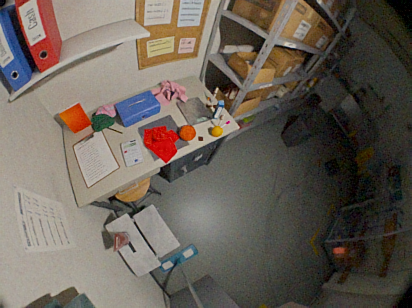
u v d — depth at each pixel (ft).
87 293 0.927
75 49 1.075
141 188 3.210
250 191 5.291
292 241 4.707
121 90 2.902
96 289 1.129
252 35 3.249
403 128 3.564
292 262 4.323
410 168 2.712
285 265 4.249
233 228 4.632
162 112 3.035
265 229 4.777
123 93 3.010
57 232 1.146
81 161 2.268
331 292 3.118
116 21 1.513
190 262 3.946
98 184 2.204
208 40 2.892
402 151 4.029
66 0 0.653
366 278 1.967
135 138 2.683
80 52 1.051
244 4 1.783
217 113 3.020
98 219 2.627
